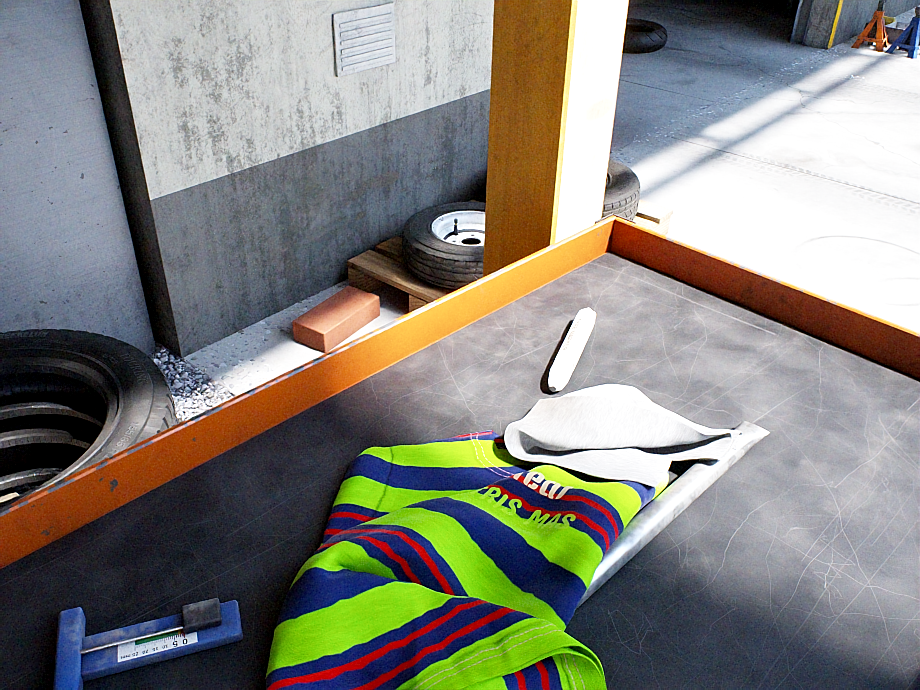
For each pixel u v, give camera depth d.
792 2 5.800
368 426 0.602
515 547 0.475
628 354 0.688
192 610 0.446
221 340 2.243
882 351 0.683
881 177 3.339
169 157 1.917
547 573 0.465
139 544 0.503
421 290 2.305
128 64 1.759
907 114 4.042
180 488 0.544
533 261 0.759
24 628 0.451
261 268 2.261
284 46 2.044
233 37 1.926
